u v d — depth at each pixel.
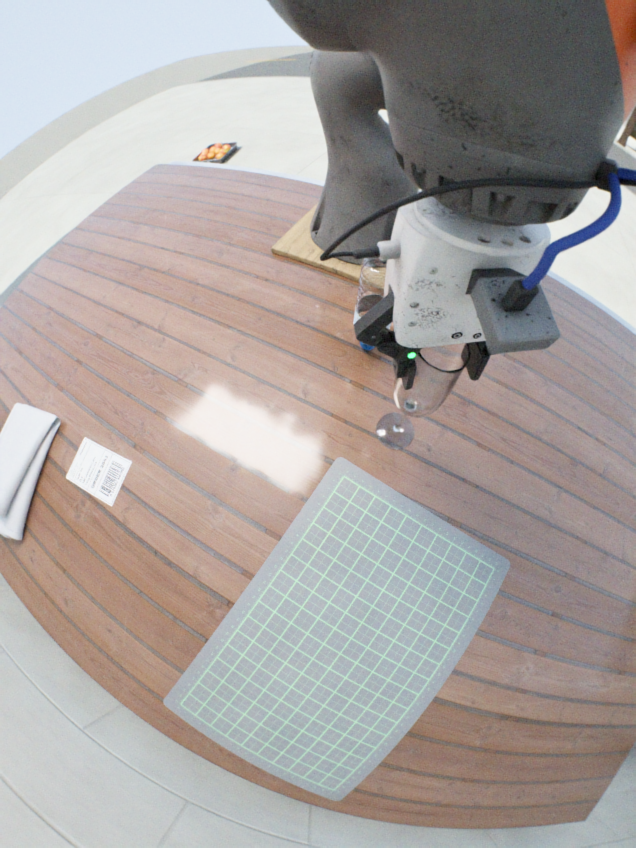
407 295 0.180
